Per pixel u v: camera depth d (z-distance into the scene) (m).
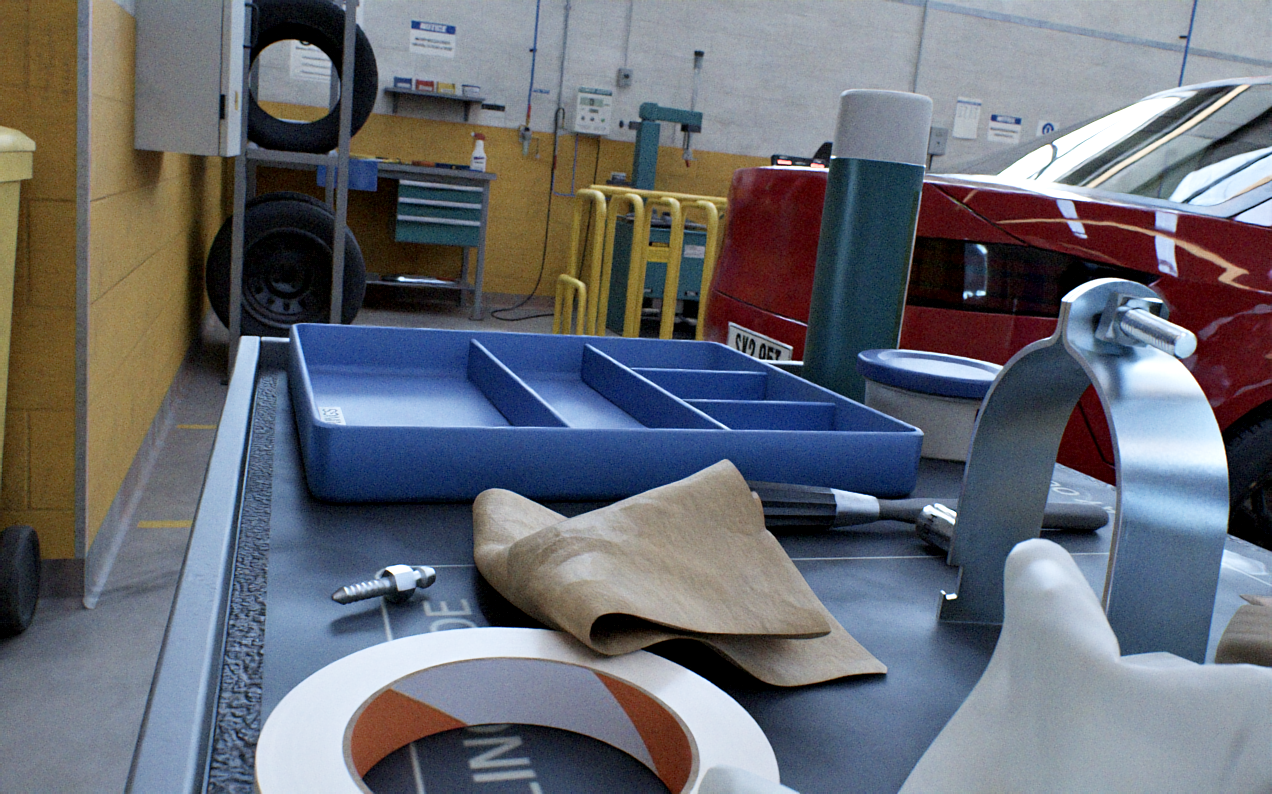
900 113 0.693
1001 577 0.371
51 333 1.966
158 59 2.465
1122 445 0.278
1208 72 8.477
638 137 6.879
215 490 0.381
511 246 7.050
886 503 0.467
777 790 0.180
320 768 0.215
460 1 6.624
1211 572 0.281
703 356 0.755
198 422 3.500
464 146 6.819
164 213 3.177
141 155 2.628
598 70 6.980
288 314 4.309
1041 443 0.359
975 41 7.782
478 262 6.352
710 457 0.481
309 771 0.214
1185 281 1.987
